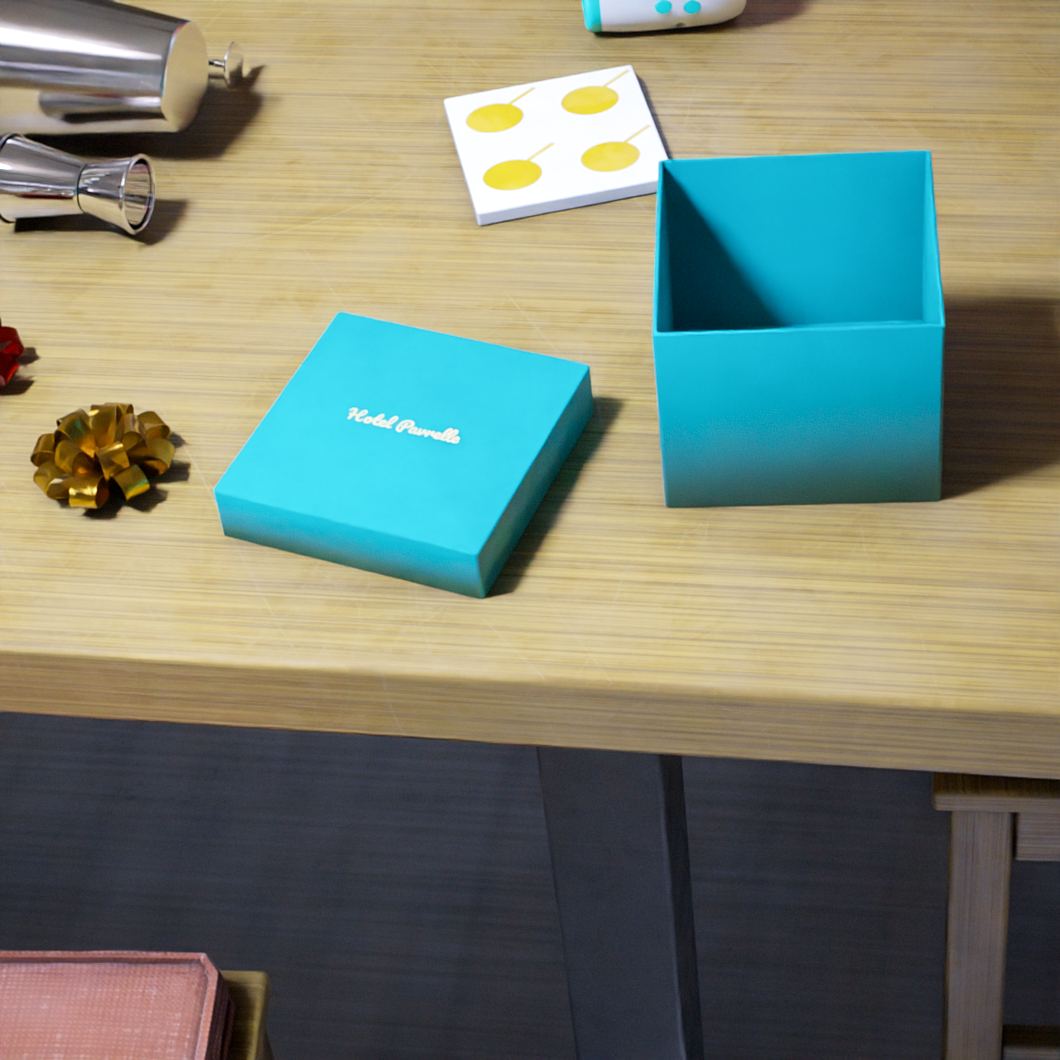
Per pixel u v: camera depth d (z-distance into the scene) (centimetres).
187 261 134.9
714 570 116.6
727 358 113.3
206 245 135.7
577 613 115.5
